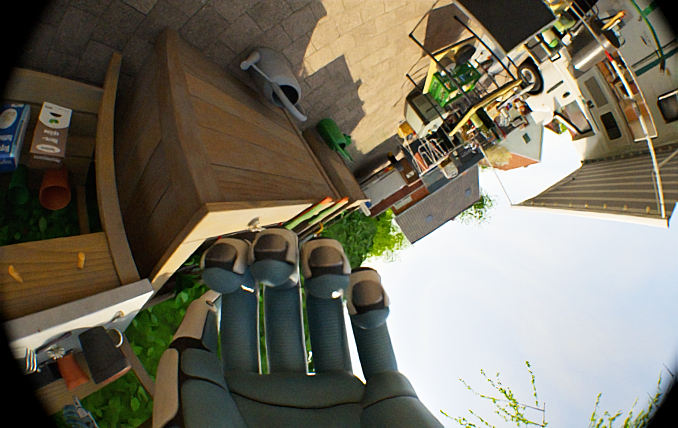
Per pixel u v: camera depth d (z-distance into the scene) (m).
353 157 3.518
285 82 0.783
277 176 0.684
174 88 0.337
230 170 0.451
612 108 1.254
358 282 0.057
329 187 1.266
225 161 0.448
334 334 0.074
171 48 0.360
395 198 7.917
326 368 0.067
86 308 0.109
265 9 0.569
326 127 1.754
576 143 2.632
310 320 0.079
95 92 0.219
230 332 0.065
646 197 0.569
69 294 0.093
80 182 0.343
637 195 0.715
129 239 0.407
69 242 0.124
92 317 0.119
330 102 1.595
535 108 3.486
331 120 1.842
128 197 0.398
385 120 2.687
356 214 6.059
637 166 0.916
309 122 1.711
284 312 0.078
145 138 0.367
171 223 0.343
